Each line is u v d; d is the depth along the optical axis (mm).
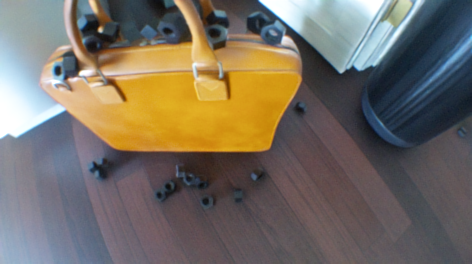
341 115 545
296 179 473
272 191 463
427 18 272
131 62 249
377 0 368
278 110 334
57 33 329
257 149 491
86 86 264
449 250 367
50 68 249
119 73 254
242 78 263
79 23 221
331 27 539
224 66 253
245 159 496
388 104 418
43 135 525
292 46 265
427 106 330
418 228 404
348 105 560
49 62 259
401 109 388
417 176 463
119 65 250
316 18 571
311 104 560
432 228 399
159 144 458
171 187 452
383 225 416
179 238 419
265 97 299
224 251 407
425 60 295
